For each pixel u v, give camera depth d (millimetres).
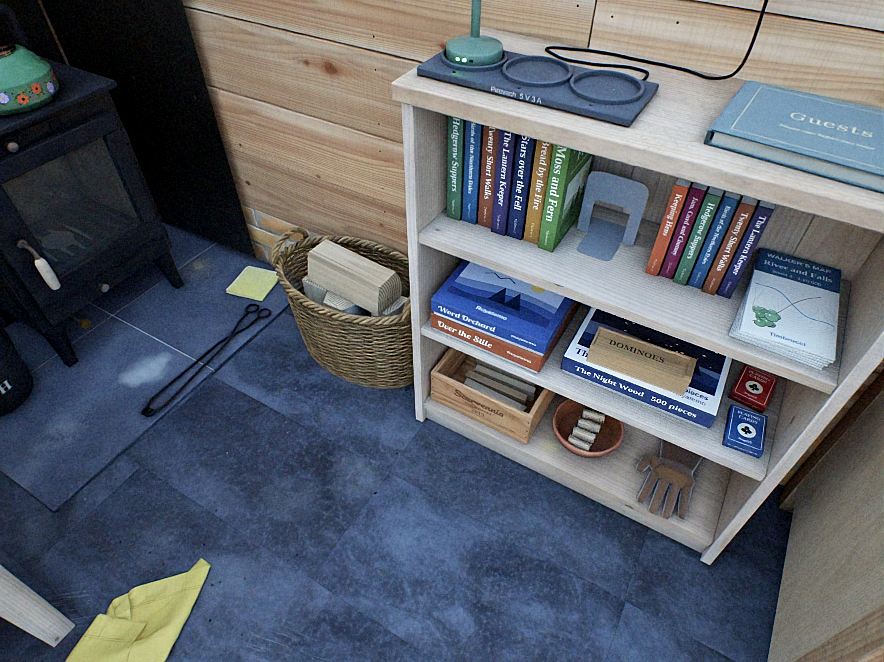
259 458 1454
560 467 1344
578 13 975
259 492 1388
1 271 1379
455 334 1233
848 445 1099
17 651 1144
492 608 1205
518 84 850
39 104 1303
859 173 678
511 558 1279
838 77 846
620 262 1035
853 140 720
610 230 1101
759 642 1162
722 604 1213
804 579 1037
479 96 856
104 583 1237
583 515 1351
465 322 1189
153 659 1125
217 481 1408
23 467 1419
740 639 1166
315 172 1569
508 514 1352
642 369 1087
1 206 1304
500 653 1146
